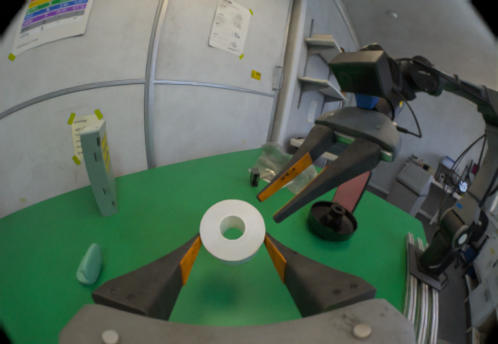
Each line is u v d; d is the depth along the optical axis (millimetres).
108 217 277
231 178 525
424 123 1602
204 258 256
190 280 213
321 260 279
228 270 243
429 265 186
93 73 276
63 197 273
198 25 454
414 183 1088
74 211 252
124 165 503
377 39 1232
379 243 324
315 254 292
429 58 816
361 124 148
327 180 141
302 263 88
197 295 194
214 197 420
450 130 1220
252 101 889
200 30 474
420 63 96
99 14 163
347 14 1005
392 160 124
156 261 83
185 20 406
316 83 987
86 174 393
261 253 284
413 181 1106
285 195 480
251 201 429
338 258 284
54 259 135
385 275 235
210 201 402
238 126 903
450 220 162
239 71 724
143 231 275
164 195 391
